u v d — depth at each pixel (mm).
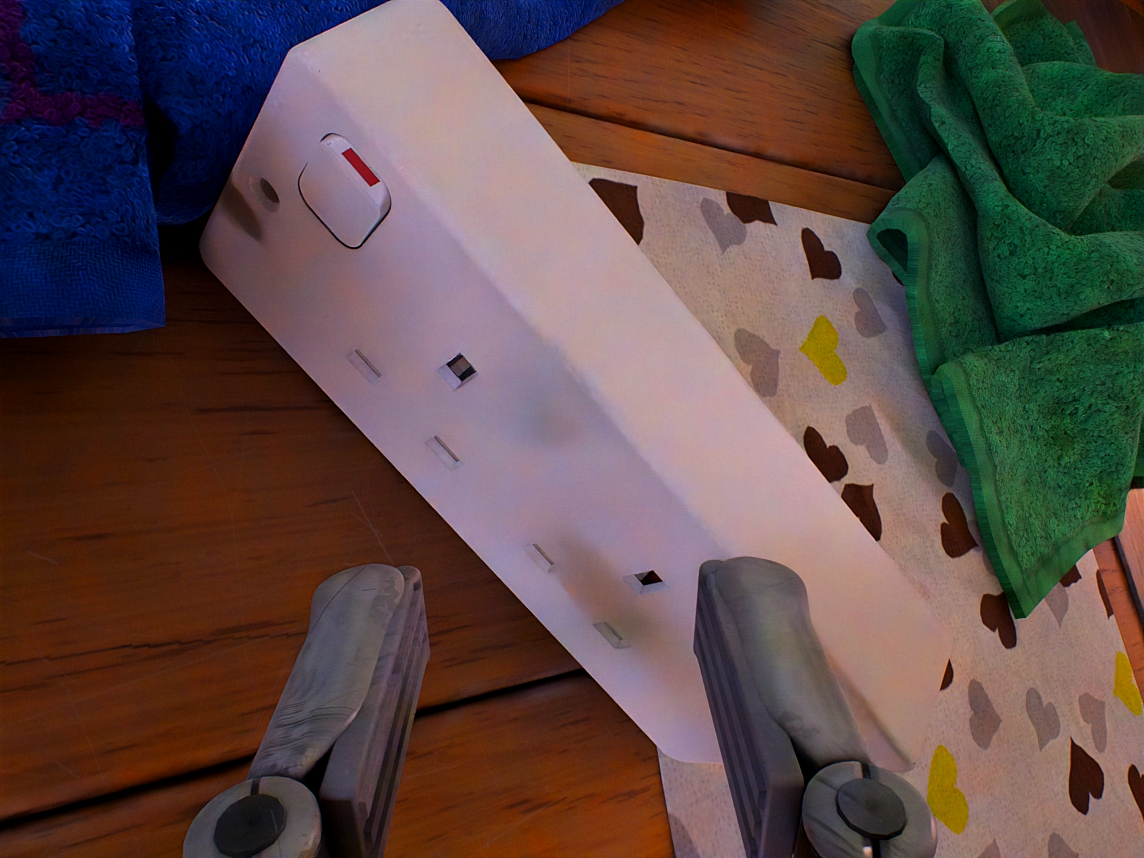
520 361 132
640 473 133
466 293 128
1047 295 311
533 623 188
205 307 166
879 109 350
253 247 152
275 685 153
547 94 242
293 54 117
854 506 268
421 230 125
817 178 314
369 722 88
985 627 291
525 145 133
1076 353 317
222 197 148
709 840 198
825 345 284
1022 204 336
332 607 103
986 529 303
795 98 321
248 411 165
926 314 308
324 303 152
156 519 149
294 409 170
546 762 180
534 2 229
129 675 140
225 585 153
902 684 148
